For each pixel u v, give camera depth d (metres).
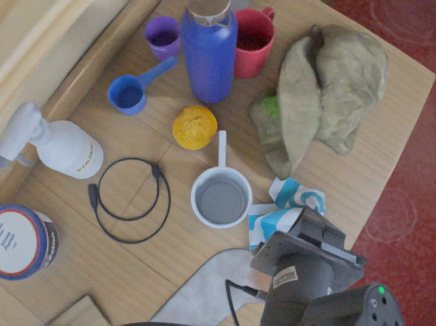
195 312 0.525
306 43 0.568
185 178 0.579
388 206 1.451
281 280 0.318
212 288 0.534
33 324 0.524
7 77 0.163
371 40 0.553
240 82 0.617
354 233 0.556
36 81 0.501
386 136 0.593
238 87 0.615
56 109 0.554
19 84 0.175
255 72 0.598
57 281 0.541
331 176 0.578
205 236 0.558
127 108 0.560
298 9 0.651
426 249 1.405
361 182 0.575
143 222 0.564
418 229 1.426
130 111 0.580
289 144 0.512
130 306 0.533
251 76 0.610
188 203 0.570
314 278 0.311
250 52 0.524
